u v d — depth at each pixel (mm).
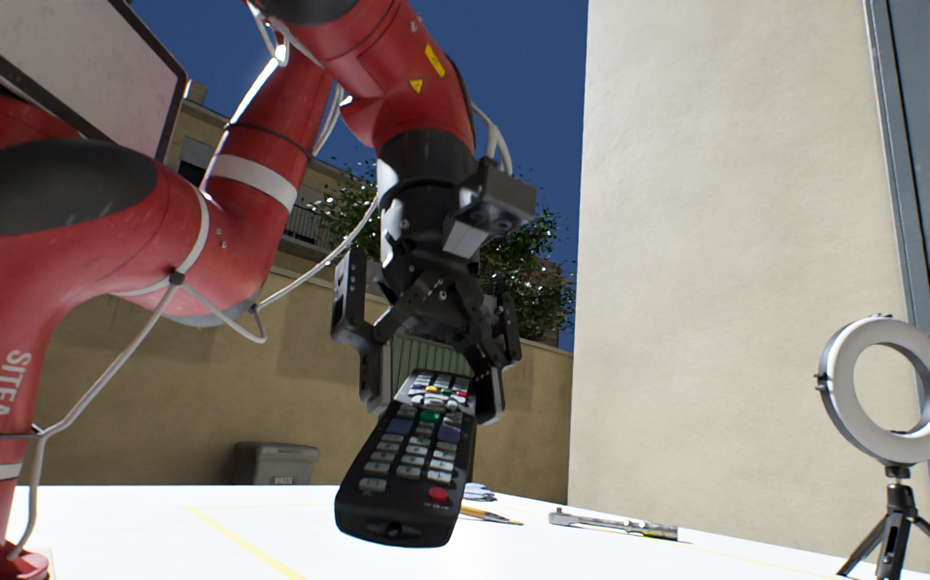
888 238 1109
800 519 1105
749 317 1289
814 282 1197
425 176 361
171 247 452
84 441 3263
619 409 1506
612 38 1912
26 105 422
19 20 410
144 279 451
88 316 3358
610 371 1561
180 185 462
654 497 1361
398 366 5120
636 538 914
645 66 1755
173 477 3579
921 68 1131
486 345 352
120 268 424
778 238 1283
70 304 418
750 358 1264
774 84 1389
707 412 1311
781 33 1410
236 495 1054
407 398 304
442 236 341
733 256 1359
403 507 182
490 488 5686
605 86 1878
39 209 367
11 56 406
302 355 4352
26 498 833
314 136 676
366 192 5943
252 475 3425
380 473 204
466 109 432
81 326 3326
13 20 406
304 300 4428
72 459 3210
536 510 1198
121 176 406
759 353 1251
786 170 1309
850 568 722
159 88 568
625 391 1505
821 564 808
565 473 6651
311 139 668
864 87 1218
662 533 924
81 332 3322
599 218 1744
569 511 1229
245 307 601
